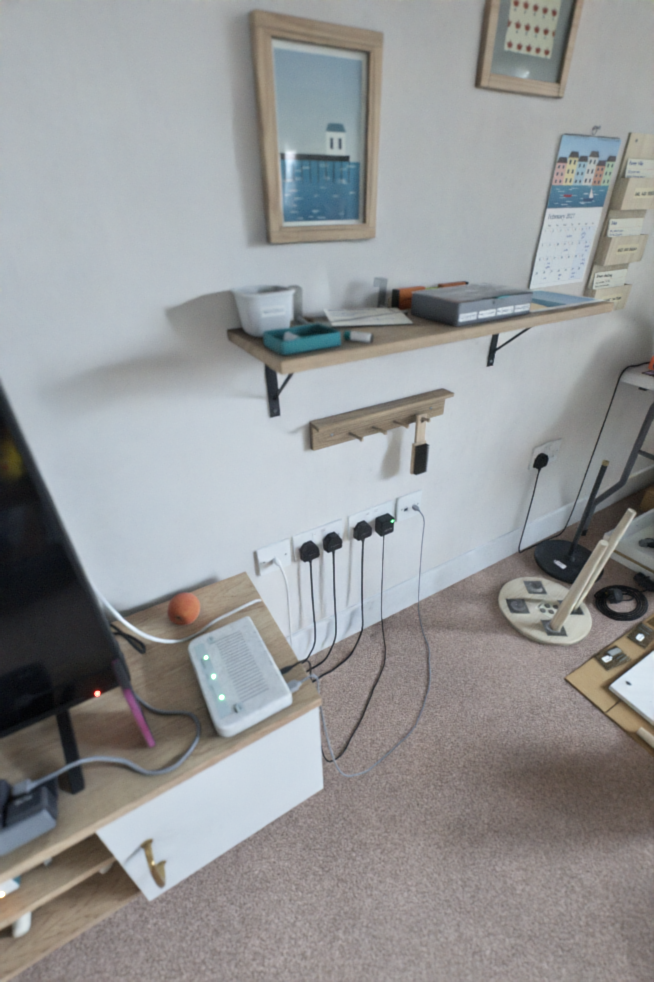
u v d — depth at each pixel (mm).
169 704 761
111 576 914
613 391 1605
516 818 1018
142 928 871
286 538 1115
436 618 1513
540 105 902
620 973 811
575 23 838
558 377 1389
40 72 536
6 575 544
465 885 919
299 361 634
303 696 770
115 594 940
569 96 927
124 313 701
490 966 821
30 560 550
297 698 767
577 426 1593
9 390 672
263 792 829
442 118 812
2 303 620
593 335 1377
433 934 858
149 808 668
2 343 641
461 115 828
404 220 870
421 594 1567
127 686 624
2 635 578
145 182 637
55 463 755
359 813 1031
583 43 885
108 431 775
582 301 953
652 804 1038
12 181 568
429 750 1148
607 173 1075
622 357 1526
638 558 1653
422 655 1390
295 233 750
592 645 1412
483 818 1019
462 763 1120
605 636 1440
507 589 1592
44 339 664
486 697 1268
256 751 746
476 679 1317
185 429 845
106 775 667
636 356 1571
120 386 750
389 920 876
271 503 1039
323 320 843
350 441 1073
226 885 925
